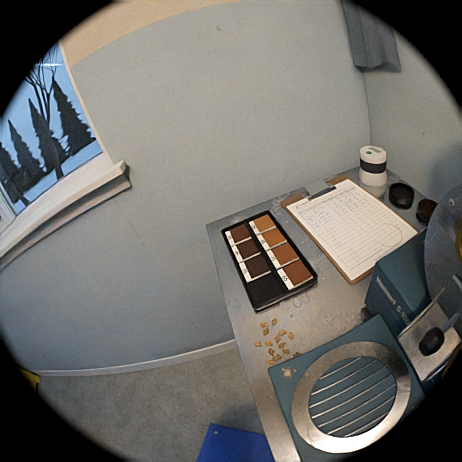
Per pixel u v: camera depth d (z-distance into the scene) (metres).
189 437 0.812
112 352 1.034
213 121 0.519
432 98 0.301
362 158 0.554
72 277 0.682
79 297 0.744
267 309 0.411
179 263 0.753
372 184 0.567
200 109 0.494
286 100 0.521
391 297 0.247
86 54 0.326
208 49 0.407
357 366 0.238
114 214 0.595
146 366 1.172
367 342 0.253
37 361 1.044
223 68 0.443
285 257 0.478
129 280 0.748
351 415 0.187
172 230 0.673
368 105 0.558
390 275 0.247
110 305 0.804
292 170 0.648
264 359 0.339
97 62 0.351
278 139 0.583
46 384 1.124
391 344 0.238
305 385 0.241
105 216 0.591
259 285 0.453
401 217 0.453
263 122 0.547
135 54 0.371
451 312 0.138
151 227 0.650
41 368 1.125
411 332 0.178
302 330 0.358
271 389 0.294
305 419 0.202
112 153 0.499
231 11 0.350
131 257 0.694
